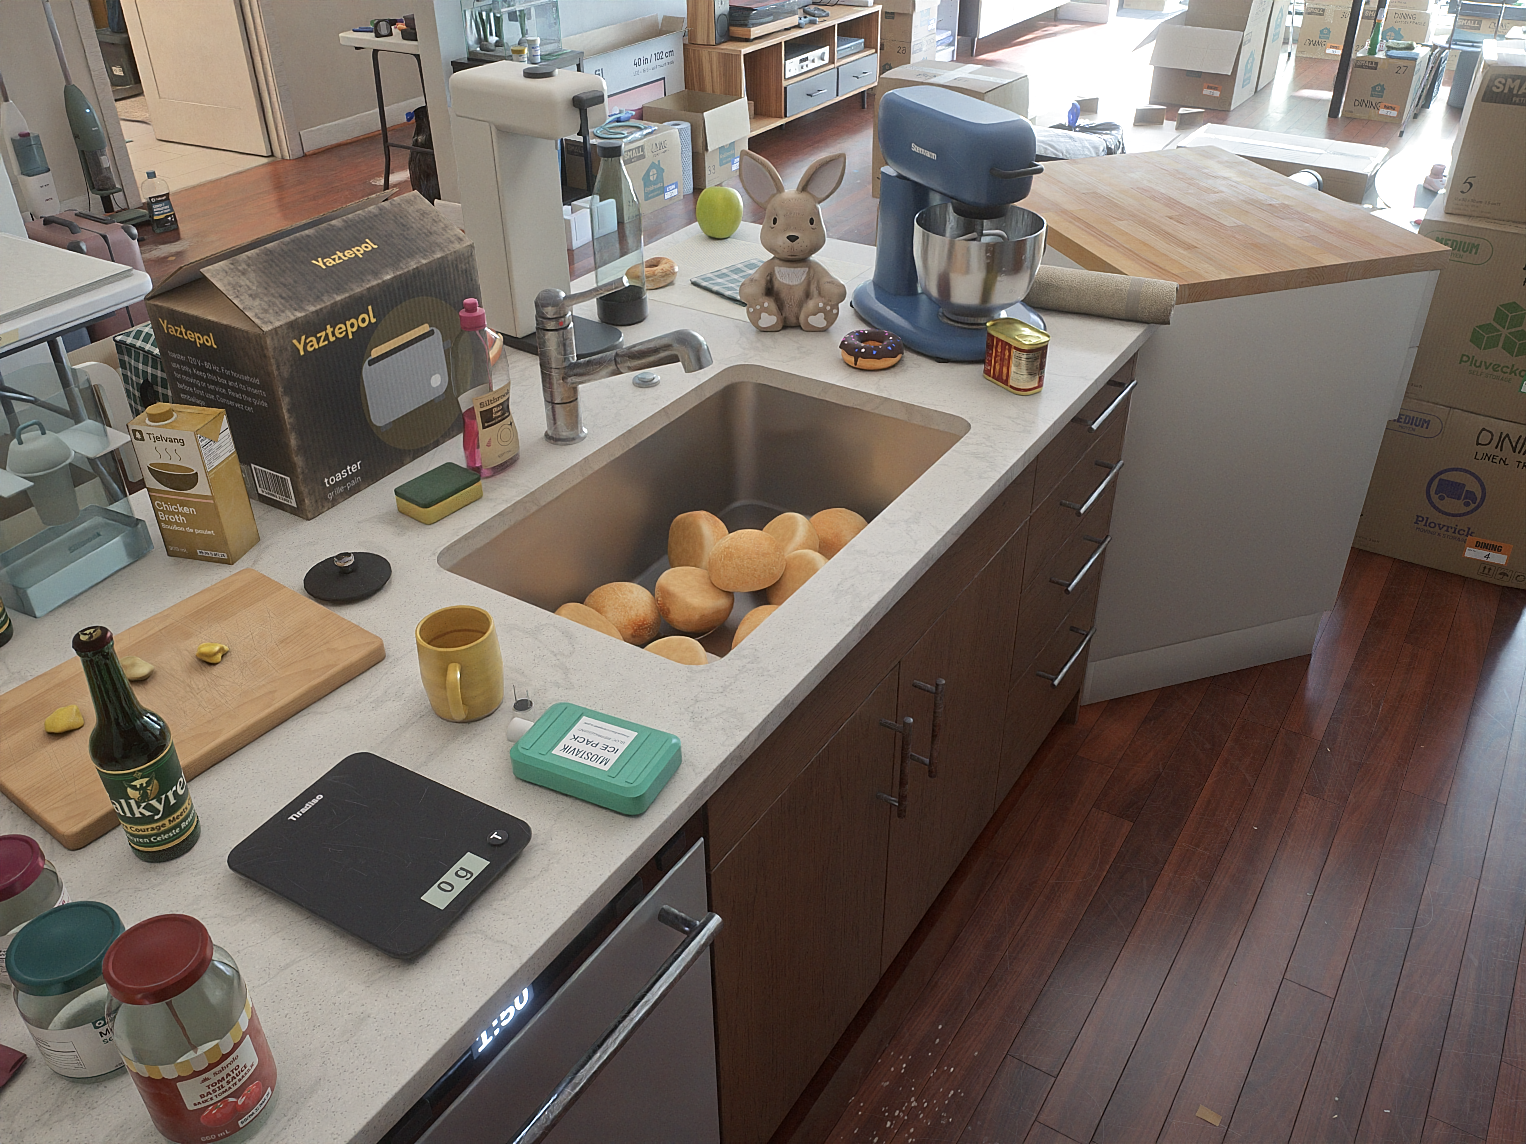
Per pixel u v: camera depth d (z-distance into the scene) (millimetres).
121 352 3436
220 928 1034
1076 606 2334
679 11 6121
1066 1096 1904
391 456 1669
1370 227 2418
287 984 986
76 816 1114
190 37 6261
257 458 1573
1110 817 2397
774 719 1270
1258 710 2652
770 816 1410
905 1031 2007
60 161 5406
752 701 1270
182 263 5100
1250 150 4729
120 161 5619
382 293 1574
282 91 6213
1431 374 2886
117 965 798
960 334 1950
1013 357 1827
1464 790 2439
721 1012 1458
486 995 975
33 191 5111
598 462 1739
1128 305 2050
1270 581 2646
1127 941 2149
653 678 1304
